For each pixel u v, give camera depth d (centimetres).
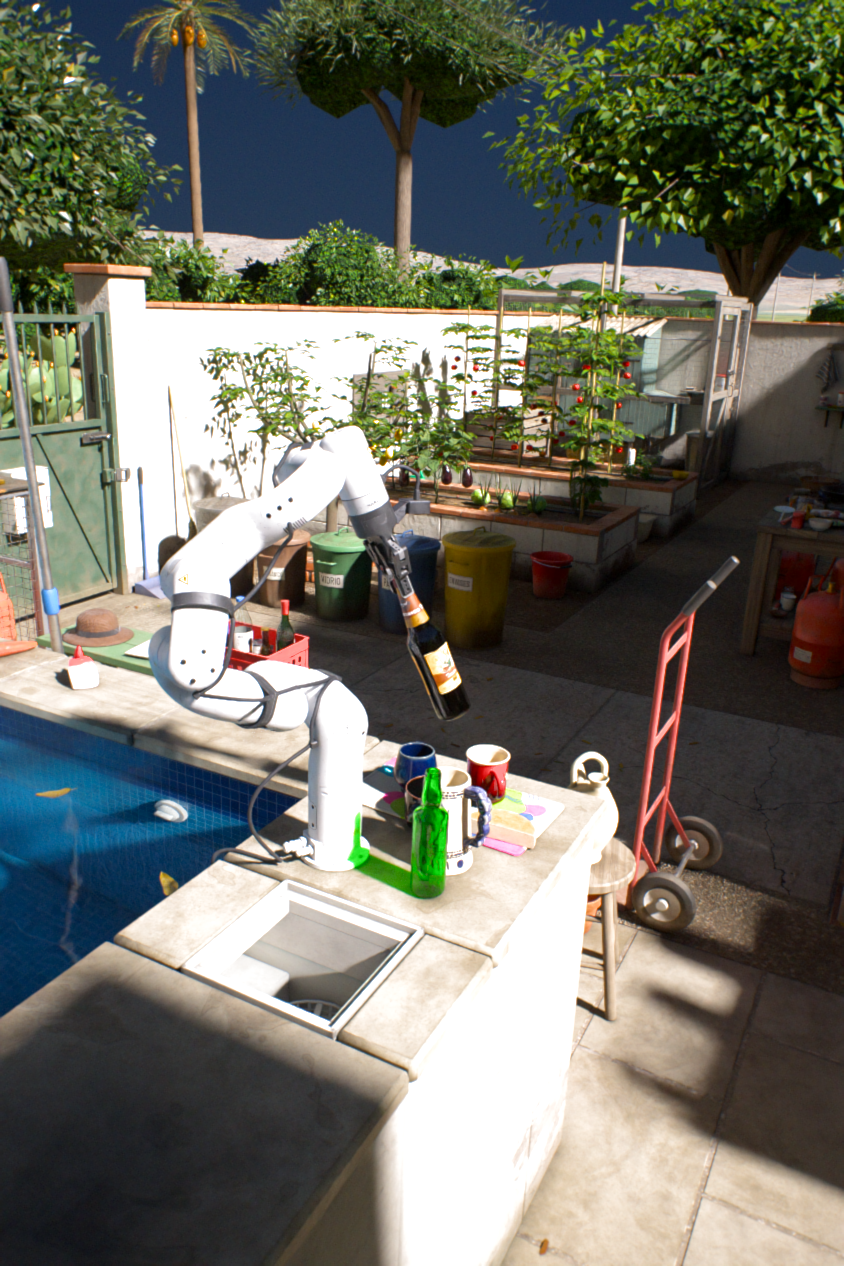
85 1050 126.8
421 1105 137.1
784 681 515.6
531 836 176.5
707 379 971.2
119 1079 122.4
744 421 1125.8
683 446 1166.4
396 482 815.6
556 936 187.0
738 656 551.0
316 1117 117.7
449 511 700.2
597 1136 227.4
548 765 411.9
